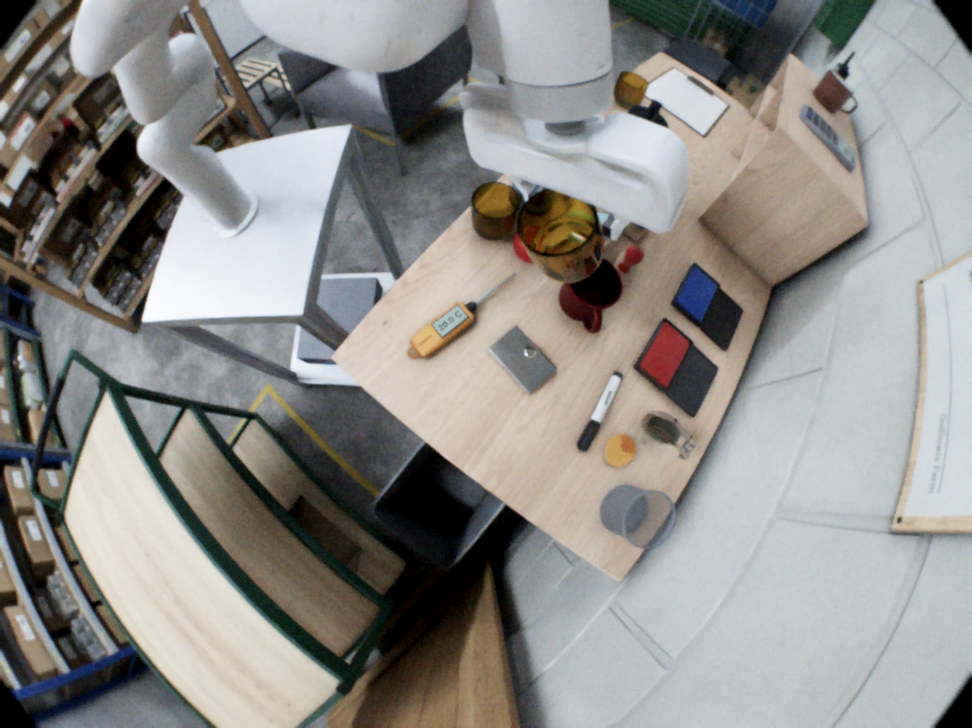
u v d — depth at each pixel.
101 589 0.410
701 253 0.619
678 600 0.364
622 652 0.368
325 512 1.193
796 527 0.268
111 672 0.604
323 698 0.427
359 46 0.129
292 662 0.443
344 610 0.767
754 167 0.441
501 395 0.546
